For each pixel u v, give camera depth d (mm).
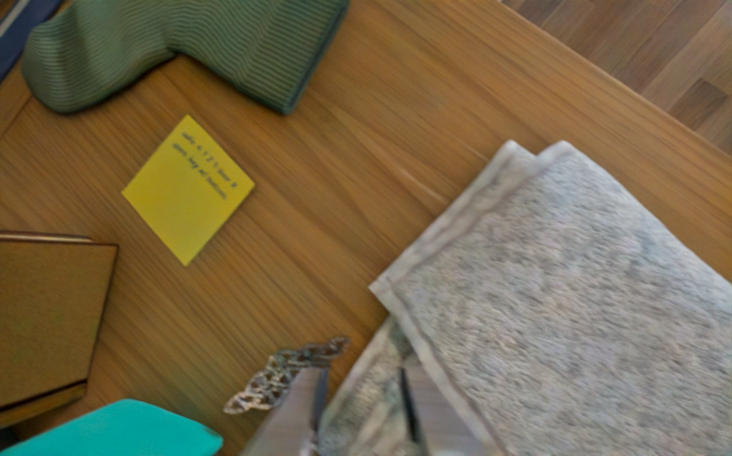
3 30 303
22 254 212
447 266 208
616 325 176
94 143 284
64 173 288
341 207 241
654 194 205
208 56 254
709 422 166
